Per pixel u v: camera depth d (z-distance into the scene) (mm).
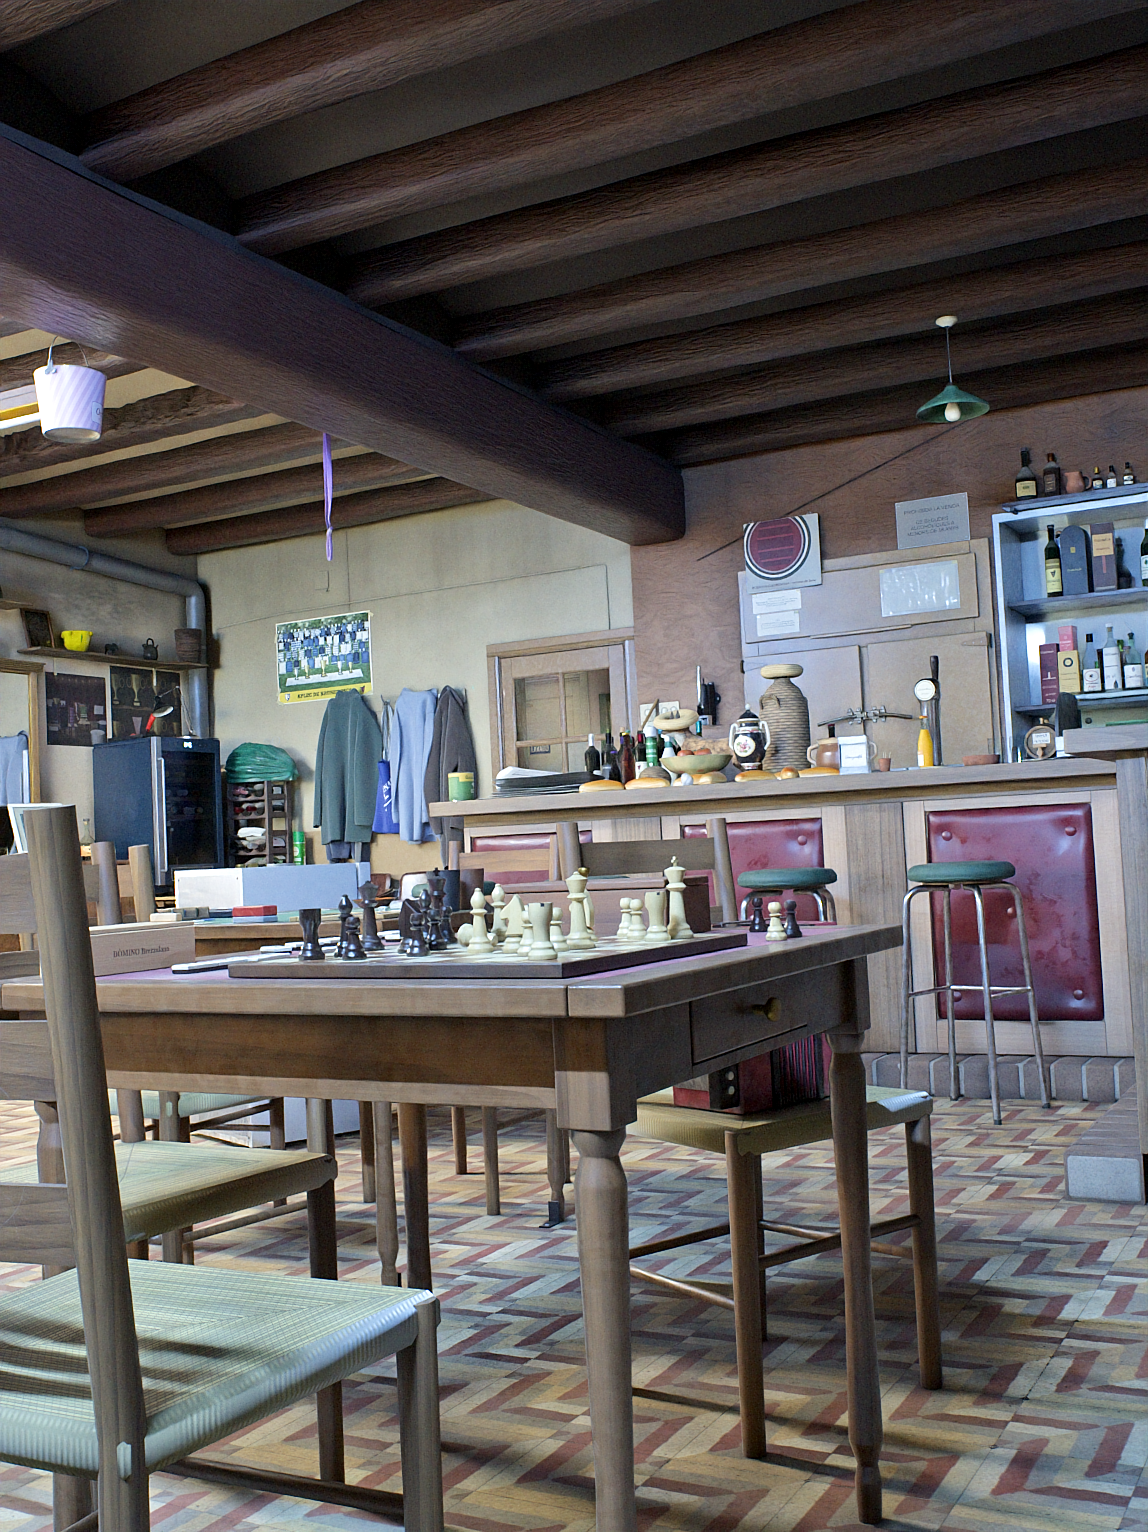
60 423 4522
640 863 2603
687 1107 2342
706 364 6089
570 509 6972
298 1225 3618
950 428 7100
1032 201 4800
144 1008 1519
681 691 7741
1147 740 3383
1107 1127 3756
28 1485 2126
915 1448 2116
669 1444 2174
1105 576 6867
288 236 4663
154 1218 1821
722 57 3911
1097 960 4945
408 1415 1370
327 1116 3861
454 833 8210
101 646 8646
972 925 5132
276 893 4678
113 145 4051
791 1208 3557
